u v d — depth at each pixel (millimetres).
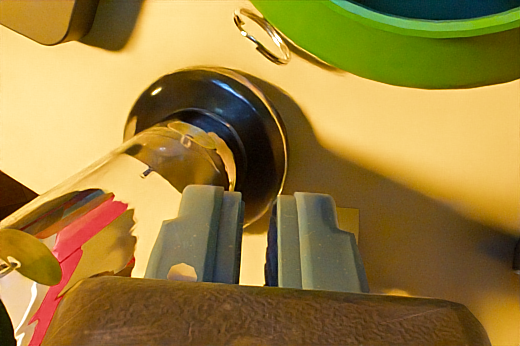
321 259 95
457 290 278
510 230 263
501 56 130
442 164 262
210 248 95
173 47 276
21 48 296
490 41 125
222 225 102
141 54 281
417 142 261
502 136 252
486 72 136
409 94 256
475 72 136
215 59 273
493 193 260
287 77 267
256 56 268
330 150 272
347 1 120
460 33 116
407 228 275
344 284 90
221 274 91
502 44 126
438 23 117
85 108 297
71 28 264
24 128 310
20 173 319
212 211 104
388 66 140
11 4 266
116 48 283
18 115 308
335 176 276
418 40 127
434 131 258
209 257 93
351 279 91
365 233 281
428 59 133
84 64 290
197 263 92
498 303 275
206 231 99
